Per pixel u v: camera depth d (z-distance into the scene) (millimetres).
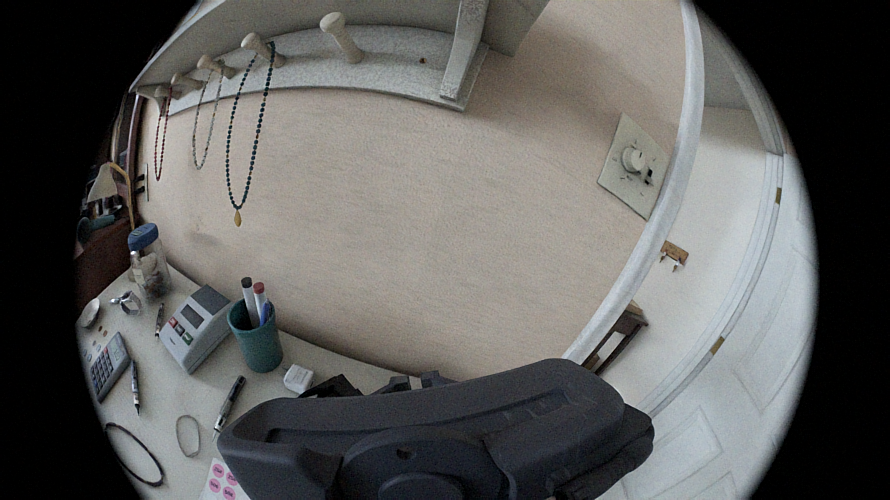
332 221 263
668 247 919
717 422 269
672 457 398
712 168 526
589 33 118
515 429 69
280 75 145
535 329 339
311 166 227
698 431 343
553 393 91
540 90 177
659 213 217
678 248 838
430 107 196
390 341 361
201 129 165
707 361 457
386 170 232
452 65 141
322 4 73
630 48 111
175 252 287
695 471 241
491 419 82
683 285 782
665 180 200
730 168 384
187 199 227
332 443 70
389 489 52
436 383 146
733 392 252
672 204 209
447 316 330
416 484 53
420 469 56
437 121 204
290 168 226
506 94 184
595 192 230
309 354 328
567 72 158
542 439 59
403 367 394
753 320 243
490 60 163
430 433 59
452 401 99
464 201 248
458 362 380
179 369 161
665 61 98
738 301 349
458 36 110
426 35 138
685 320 724
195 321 205
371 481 53
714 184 536
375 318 338
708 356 460
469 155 222
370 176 236
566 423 63
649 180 197
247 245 280
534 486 52
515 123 200
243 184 230
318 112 192
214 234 268
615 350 1135
